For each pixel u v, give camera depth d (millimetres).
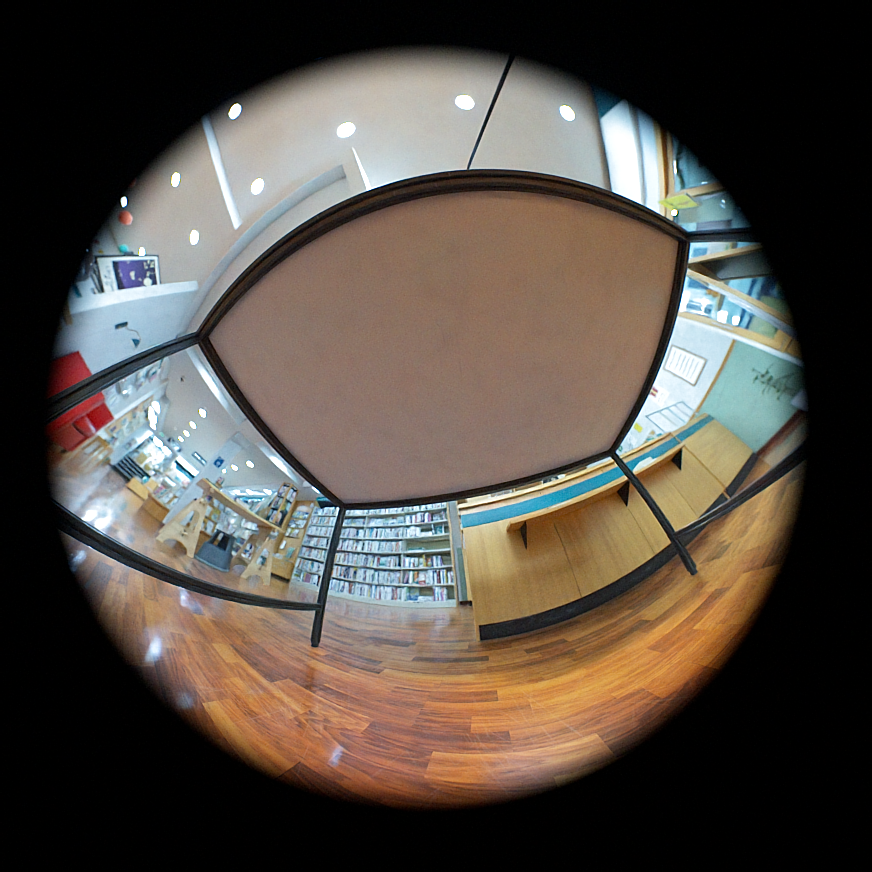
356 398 492
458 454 665
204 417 2323
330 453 650
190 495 1229
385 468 713
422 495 873
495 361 428
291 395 469
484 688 163
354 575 2344
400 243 245
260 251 909
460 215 203
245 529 3662
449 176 131
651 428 1623
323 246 226
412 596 2034
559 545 760
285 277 253
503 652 343
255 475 3809
